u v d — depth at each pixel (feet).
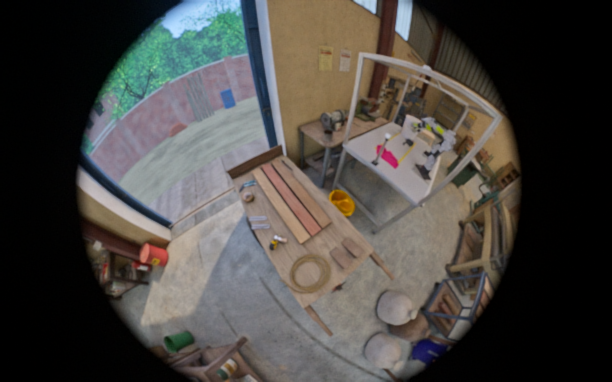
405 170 3.068
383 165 3.196
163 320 1.917
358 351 1.909
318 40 2.434
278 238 2.877
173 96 9.904
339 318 2.903
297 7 1.286
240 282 3.775
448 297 1.777
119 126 5.687
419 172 2.957
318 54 2.879
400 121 7.246
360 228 4.849
